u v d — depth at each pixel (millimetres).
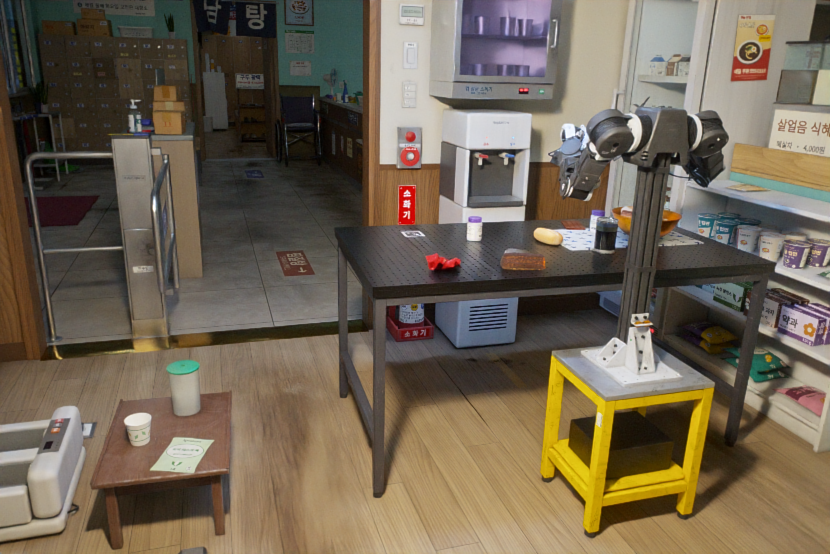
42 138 7576
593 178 1871
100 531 1943
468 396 2808
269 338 3333
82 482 2165
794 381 2805
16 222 2839
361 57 9485
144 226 3142
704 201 3099
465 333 3238
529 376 3007
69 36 8047
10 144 2793
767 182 2922
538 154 3486
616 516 2075
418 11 3065
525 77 2984
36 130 7627
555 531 1999
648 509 2112
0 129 2719
